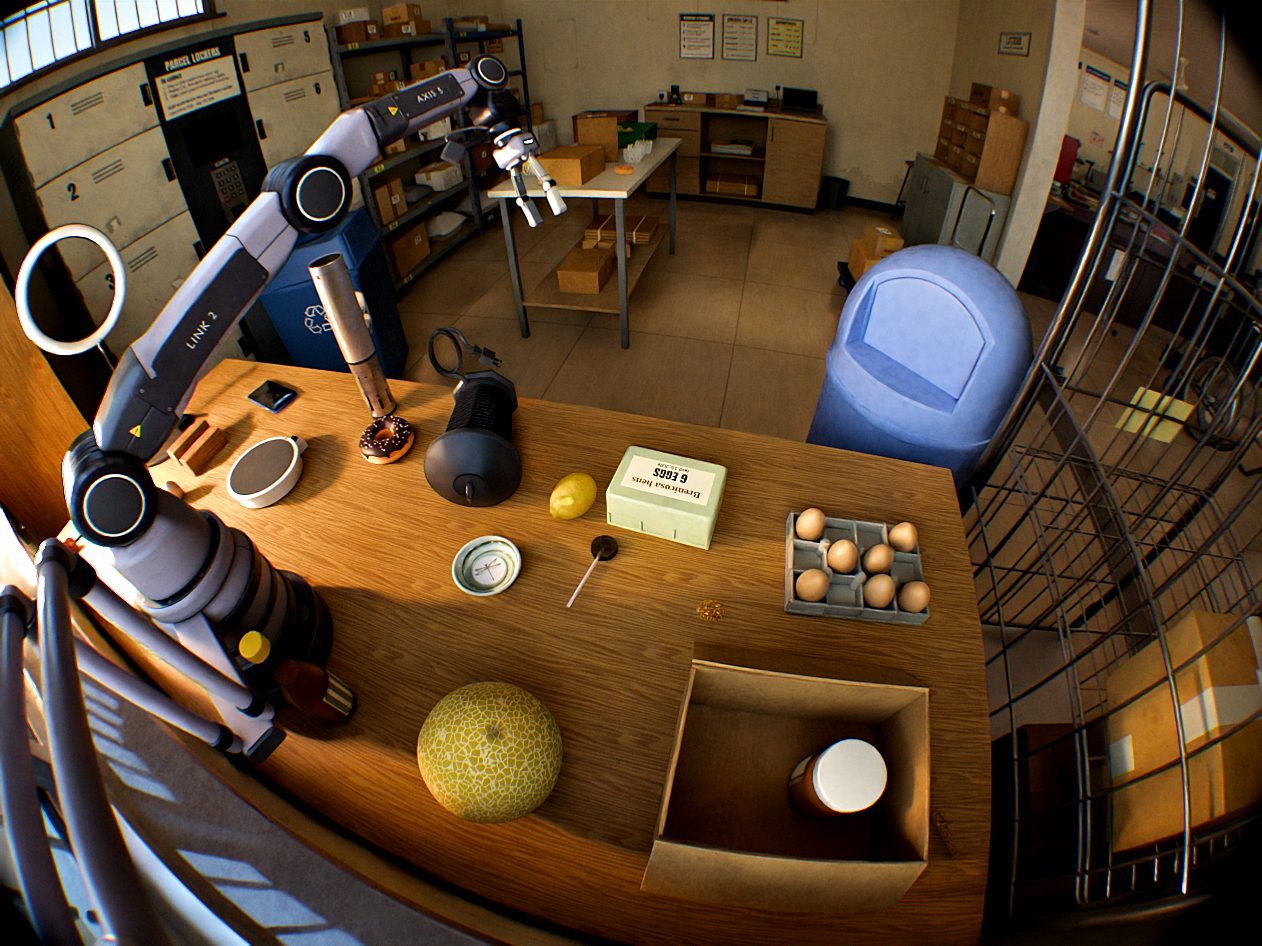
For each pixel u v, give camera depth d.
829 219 3.951
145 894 0.053
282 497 0.768
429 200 3.079
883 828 0.361
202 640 0.371
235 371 1.097
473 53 3.598
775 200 3.962
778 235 3.608
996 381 0.755
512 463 0.684
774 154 3.674
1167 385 0.325
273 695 0.480
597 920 0.350
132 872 0.056
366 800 0.433
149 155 1.189
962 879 0.322
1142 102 0.294
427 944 0.210
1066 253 2.665
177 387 0.346
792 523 0.659
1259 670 0.191
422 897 0.318
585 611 0.611
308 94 1.837
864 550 0.620
